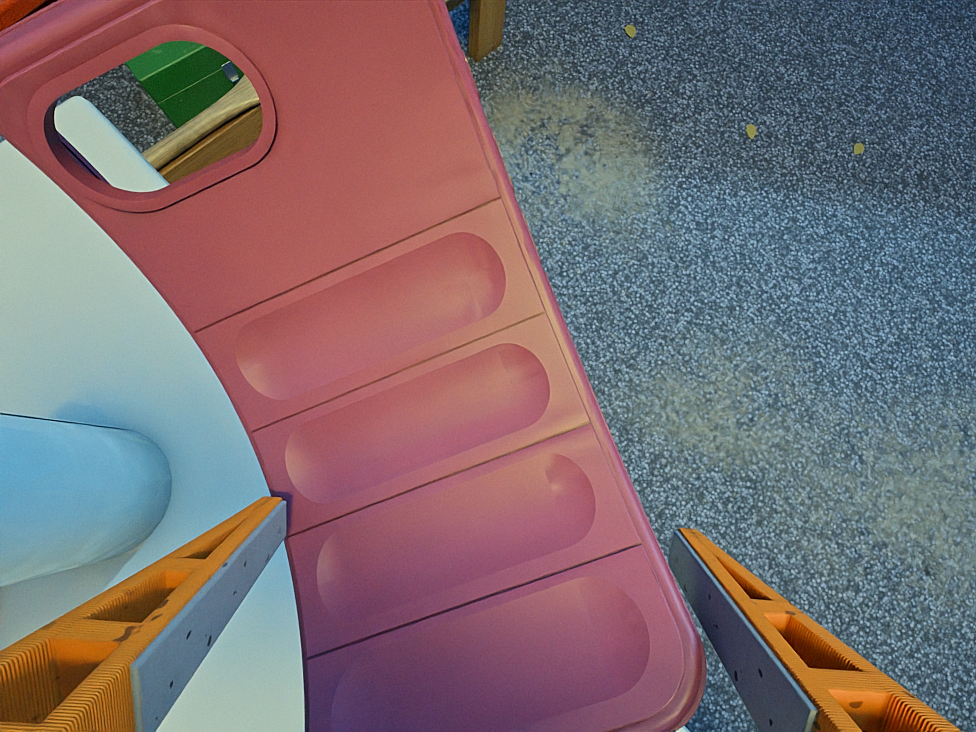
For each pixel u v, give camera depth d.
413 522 0.102
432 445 0.104
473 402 0.103
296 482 0.107
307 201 0.092
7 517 0.197
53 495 0.219
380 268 0.099
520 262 0.098
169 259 0.095
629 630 0.084
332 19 0.076
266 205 0.092
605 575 0.088
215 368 0.106
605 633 0.085
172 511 0.308
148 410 0.320
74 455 0.237
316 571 0.102
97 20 0.071
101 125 0.362
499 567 0.094
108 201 0.086
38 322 0.327
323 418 0.106
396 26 0.078
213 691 0.288
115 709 0.055
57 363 0.322
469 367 0.103
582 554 0.091
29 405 0.315
